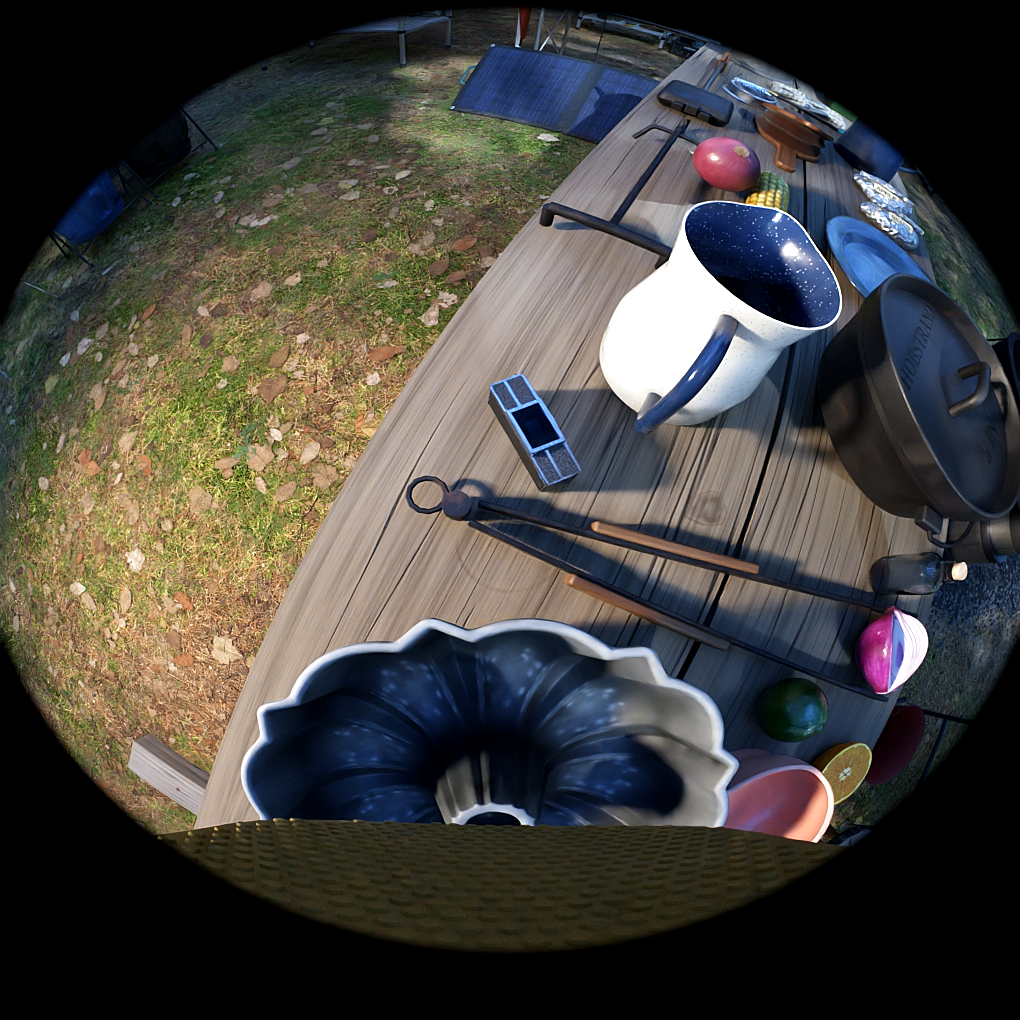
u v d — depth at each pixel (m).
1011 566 1.215
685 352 0.247
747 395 0.283
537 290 0.352
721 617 0.305
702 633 0.279
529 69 1.300
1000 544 0.414
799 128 0.421
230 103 1.487
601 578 0.306
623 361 0.292
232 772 0.246
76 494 0.992
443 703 0.269
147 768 0.756
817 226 0.423
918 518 0.235
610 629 0.298
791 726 0.239
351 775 0.251
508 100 1.407
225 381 1.110
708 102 0.437
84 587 0.933
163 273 1.179
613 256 0.369
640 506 0.319
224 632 0.966
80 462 1.013
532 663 0.278
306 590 0.287
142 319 1.133
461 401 0.325
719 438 0.336
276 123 1.416
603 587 0.283
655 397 0.285
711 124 0.465
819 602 0.313
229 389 1.106
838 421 0.287
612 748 0.269
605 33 2.015
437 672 0.271
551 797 0.256
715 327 0.198
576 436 0.326
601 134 1.431
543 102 1.389
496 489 0.313
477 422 0.323
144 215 1.246
